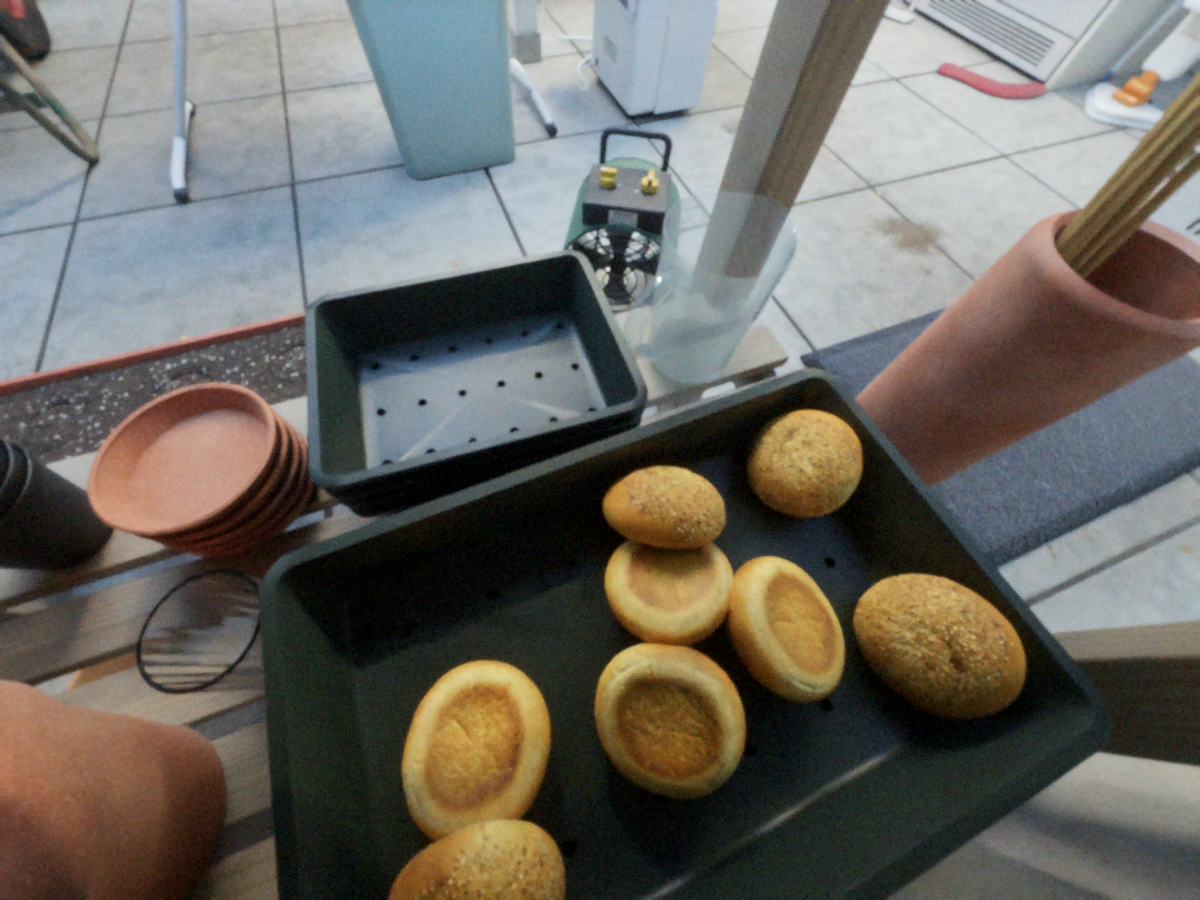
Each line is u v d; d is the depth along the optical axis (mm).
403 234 970
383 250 943
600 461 275
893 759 239
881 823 202
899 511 276
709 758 209
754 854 215
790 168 380
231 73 1289
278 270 907
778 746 244
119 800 206
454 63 891
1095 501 700
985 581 242
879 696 257
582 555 292
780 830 223
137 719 263
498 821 187
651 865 219
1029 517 682
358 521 378
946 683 225
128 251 920
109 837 196
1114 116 1273
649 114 1243
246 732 305
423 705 222
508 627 270
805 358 823
